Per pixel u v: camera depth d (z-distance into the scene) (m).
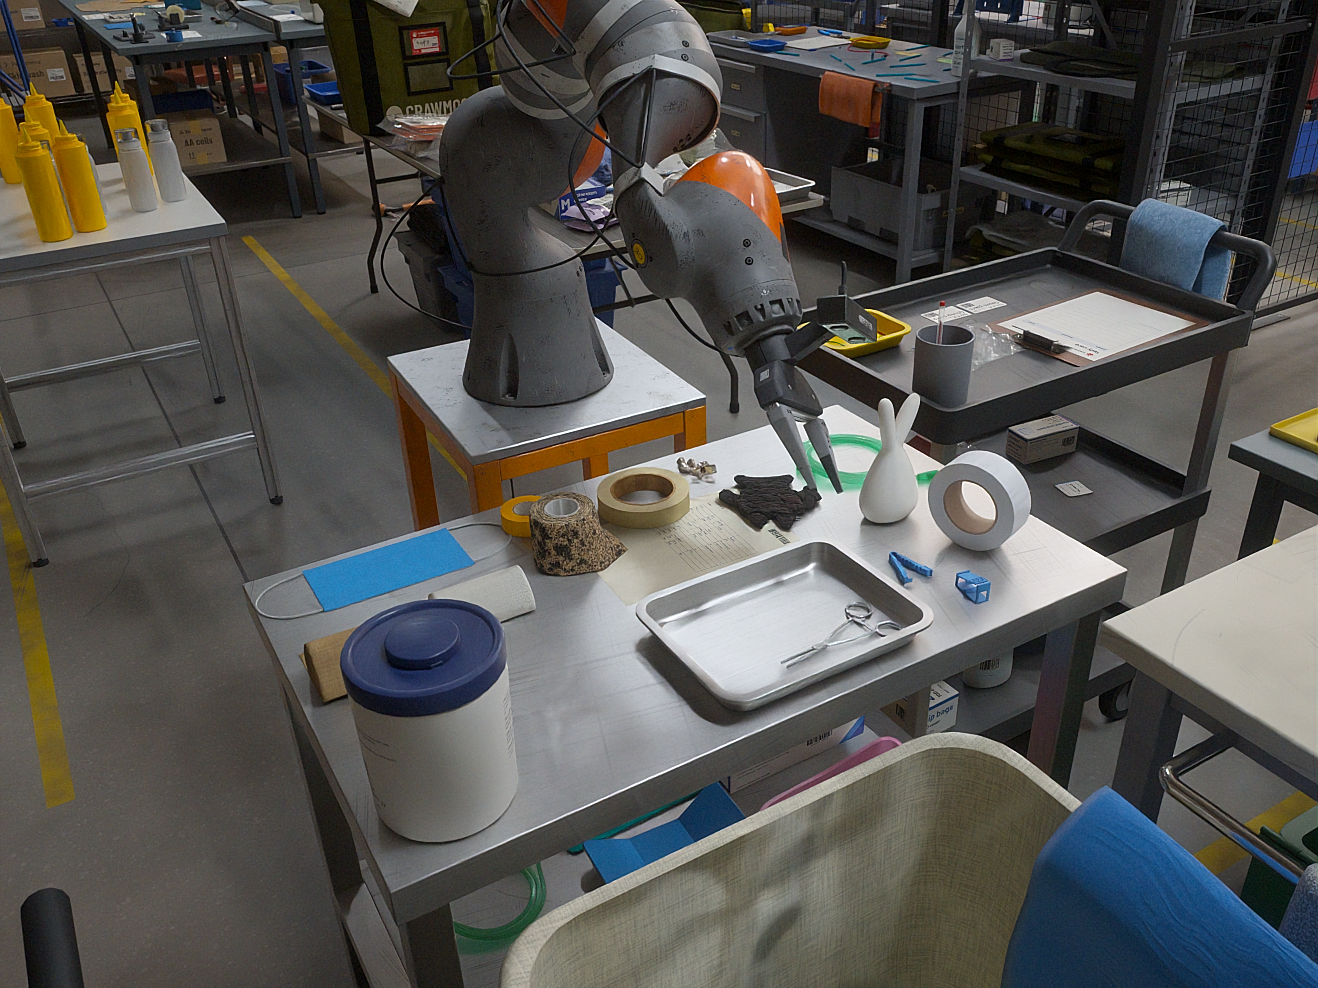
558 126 1.534
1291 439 2.142
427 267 4.138
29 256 2.647
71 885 2.044
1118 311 2.016
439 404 1.757
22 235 2.778
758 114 4.876
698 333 4.220
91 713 2.452
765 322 1.144
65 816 2.191
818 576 1.275
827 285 4.622
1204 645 1.152
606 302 3.993
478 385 1.762
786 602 1.234
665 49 1.178
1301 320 4.131
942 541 1.335
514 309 1.696
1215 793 2.144
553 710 1.097
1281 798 2.129
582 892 1.486
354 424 3.644
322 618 1.242
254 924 1.955
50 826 2.170
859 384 1.774
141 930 1.952
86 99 7.920
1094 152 3.765
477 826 0.956
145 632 2.702
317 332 4.354
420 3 3.752
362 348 4.199
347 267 5.023
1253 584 1.240
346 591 1.283
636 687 1.123
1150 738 1.219
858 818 1.066
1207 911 0.879
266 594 1.286
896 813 1.095
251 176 6.494
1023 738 2.289
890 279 4.659
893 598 1.205
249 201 6.028
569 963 0.937
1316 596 1.218
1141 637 1.166
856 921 1.131
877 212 4.523
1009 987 1.067
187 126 5.390
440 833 0.946
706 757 1.041
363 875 1.523
